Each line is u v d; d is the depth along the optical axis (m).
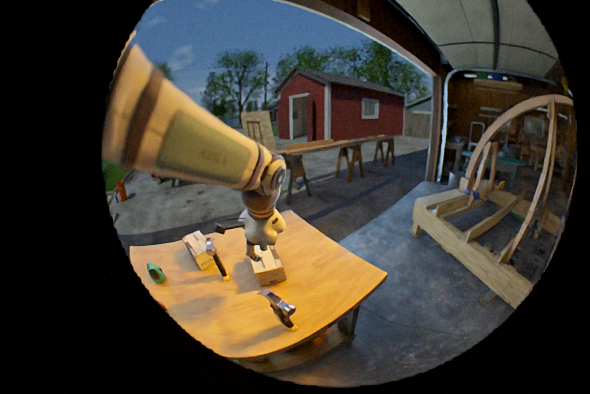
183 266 0.327
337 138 7.099
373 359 0.456
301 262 0.489
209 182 0.149
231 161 0.165
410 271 1.262
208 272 0.354
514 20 0.633
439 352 0.342
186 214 1.809
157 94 0.064
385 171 4.114
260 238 0.302
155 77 0.060
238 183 0.193
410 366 0.297
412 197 2.749
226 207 2.231
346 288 0.392
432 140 3.270
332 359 0.474
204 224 1.718
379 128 9.099
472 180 1.795
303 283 0.403
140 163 0.062
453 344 0.361
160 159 0.079
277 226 0.332
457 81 3.882
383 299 0.999
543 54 0.709
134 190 1.822
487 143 1.458
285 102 8.467
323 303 0.338
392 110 9.835
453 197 1.728
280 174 0.278
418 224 1.726
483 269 0.805
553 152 0.765
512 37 0.932
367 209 2.439
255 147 0.214
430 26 1.399
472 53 1.823
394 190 3.056
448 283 1.014
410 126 10.836
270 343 0.186
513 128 6.062
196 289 0.266
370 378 0.247
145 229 1.095
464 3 0.836
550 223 0.748
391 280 1.190
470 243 1.012
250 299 0.310
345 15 1.169
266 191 0.259
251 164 0.205
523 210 1.343
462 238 1.066
